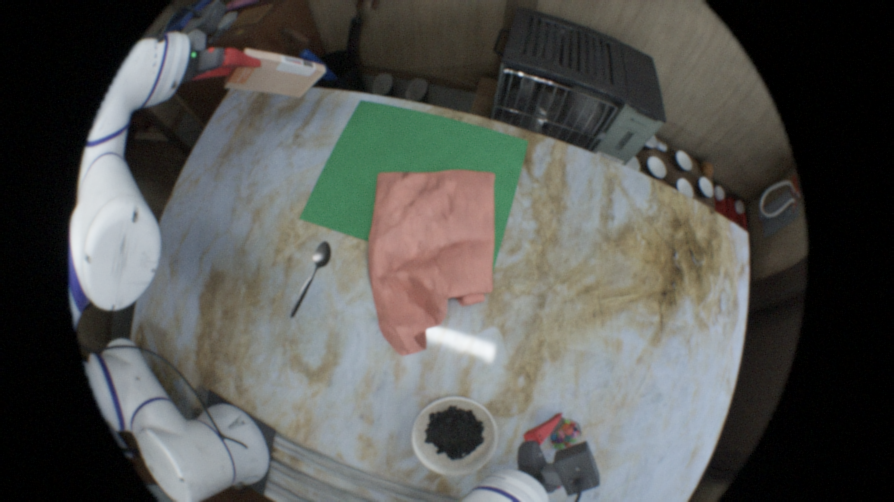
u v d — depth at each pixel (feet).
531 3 2.702
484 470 1.873
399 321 2.006
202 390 1.905
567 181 2.365
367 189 2.358
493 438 1.816
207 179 2.446
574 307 2.134
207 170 2.471
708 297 2.113
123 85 0.447
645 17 2.184
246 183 2.415
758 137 2.508
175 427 1.178
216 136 2.567
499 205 2.312
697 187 3.568
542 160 2.410
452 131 2.472
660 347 2.037
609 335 2.078
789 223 2.459
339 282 2.201
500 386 2.019
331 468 1.807
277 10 2.795
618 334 2.077
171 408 1.294
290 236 2.289
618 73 2.343
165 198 5.435
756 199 3.638
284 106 2.606
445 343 2.095
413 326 2.071
